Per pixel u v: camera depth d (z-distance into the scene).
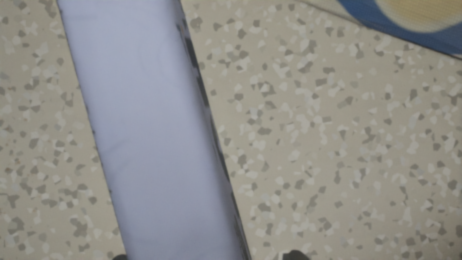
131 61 0.127
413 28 0.412
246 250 0.152
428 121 0.414
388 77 0.413
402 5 0.411
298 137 0.409
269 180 0.408
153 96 0.128
